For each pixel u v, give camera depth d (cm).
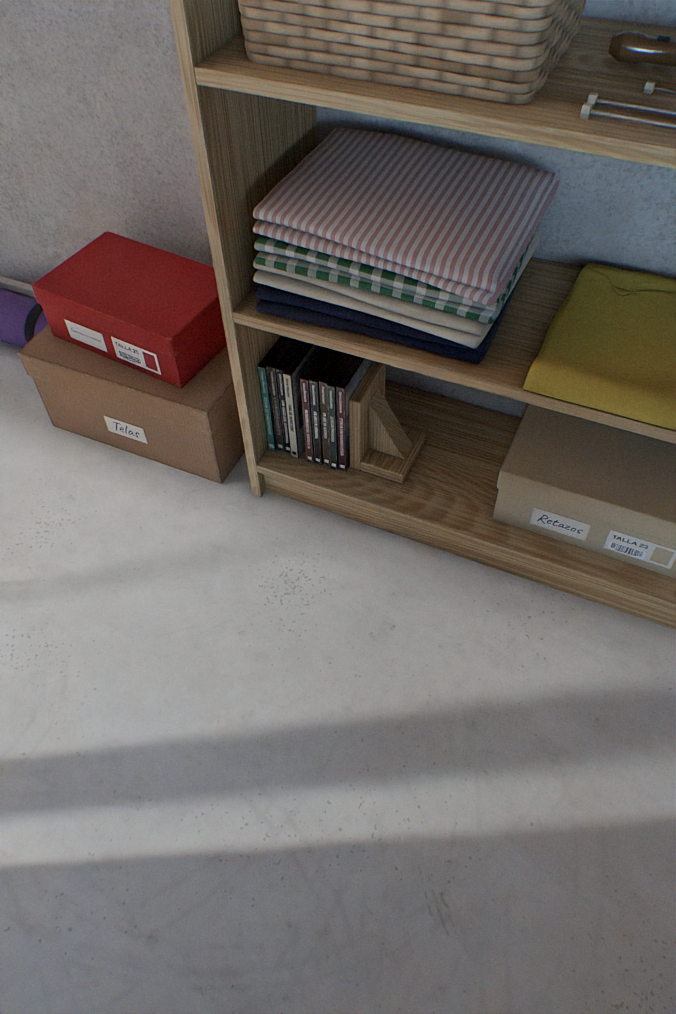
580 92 76.3
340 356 121.0
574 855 99.3
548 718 111.2
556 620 121.5
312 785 105.9
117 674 117.4
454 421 138.0
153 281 131.8
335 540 132.7
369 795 104.8
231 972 91.9
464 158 101.2
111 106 127.4
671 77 78.0
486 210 94.6
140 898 97.3
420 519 123.9
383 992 90.2
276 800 104.7
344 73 79.4
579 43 84.1
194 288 130.2
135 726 112.0
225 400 131.3
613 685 114.2
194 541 133.3
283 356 121.4
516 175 98.7
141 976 91.9
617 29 86.4
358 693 114.4
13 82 132.4
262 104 97.8
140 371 133.3
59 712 113.7
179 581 128.0
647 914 94.7
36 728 112.2
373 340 102.8
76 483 142.6
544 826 101.6
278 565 129.6
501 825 101.9
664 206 101.5
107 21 116.4
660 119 72.2
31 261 165.6
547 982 90.4
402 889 97.2
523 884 97.2
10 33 125.4
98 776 107.4
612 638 119.2
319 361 120.4
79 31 119.7
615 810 102.7
